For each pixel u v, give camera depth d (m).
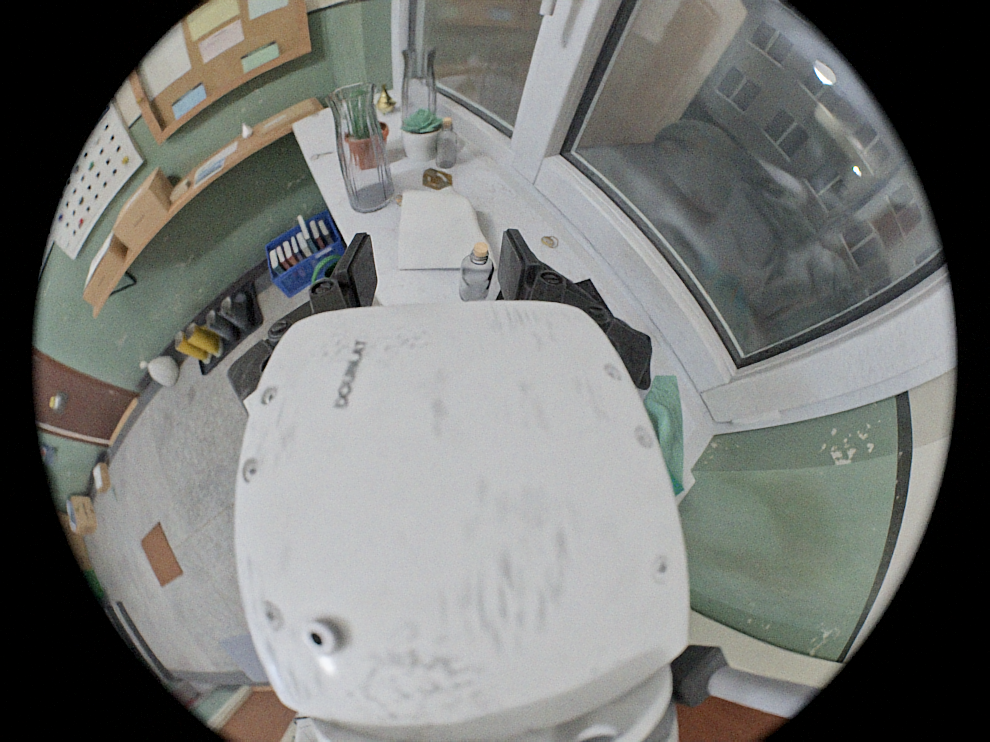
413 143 0.387
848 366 0.115
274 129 0.543
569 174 0.340
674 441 0.344
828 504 0.120
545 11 0.123
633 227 0.328
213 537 0.797
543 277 0.108
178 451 0.874
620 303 0.406
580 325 0.076
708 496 0.326
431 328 0.066
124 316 0.517
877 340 0.074
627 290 0.397
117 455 0.615
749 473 0.237
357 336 0.062
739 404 0.278
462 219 0.336
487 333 0.067
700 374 0.324
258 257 1.170
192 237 0.712
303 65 0.476
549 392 0.056
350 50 0.396
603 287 0.408
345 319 0.067
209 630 0.490
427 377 0.054
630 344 0.096
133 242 0.322
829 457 0.128
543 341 0.067
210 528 0.809
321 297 0.084
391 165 0.425
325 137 0.438
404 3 0.248
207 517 0.824
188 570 0.633
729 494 0.281
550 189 0.376
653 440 0.053
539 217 0.431
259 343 0.076
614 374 0.066
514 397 0.053
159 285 0.676
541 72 0.231
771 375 0.218
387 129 0.358
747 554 0.267
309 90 0.607
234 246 0.979
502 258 0.136
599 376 0.062
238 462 0.979
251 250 1.094
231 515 0.880
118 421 0.680
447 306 0.075
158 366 0.817
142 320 0.662
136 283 0.519
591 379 0.061
